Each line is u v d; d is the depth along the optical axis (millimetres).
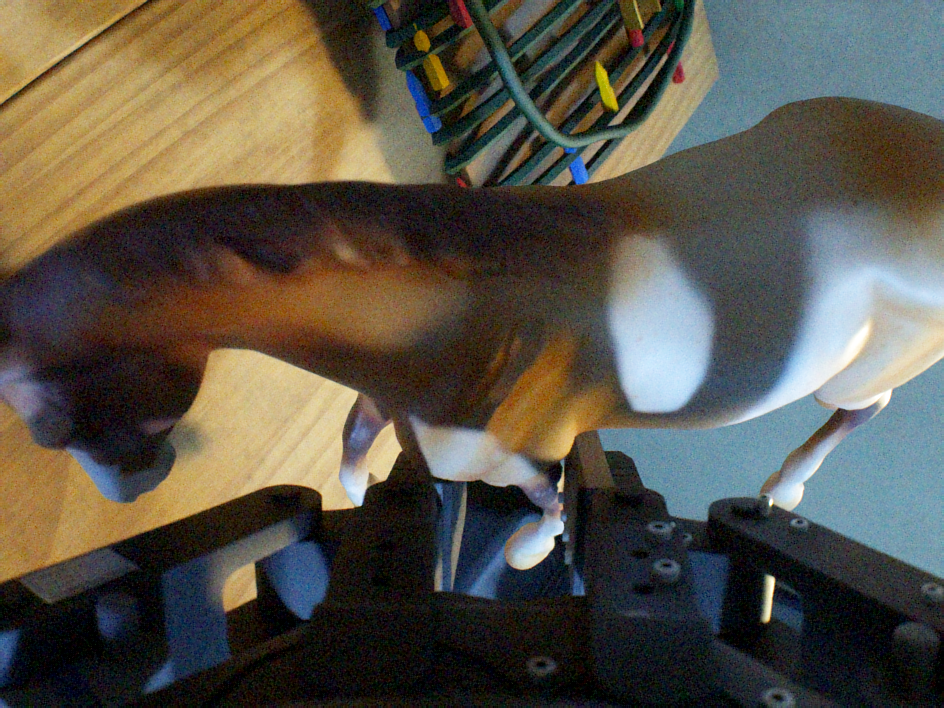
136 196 176
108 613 74
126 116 172
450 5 207
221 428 202
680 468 774
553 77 244
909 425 498
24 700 65
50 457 165
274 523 102
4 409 156
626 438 807
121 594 78
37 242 159
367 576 79
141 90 174
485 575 1006
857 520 622
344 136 222
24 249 157
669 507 862
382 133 233
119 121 171
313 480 229
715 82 424
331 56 215
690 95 381
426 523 94
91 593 77
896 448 523
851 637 79
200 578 90
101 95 166
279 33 201
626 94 268
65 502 168
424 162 248
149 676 73
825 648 83
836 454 578
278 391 215
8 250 154
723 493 751
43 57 155
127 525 182
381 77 230
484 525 1096
